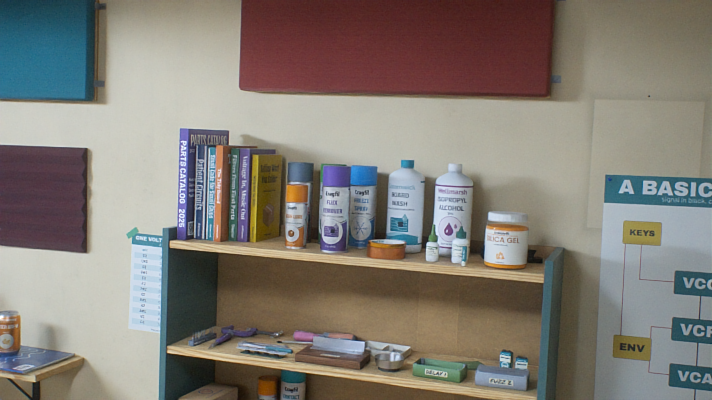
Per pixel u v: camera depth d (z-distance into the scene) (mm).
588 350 1943
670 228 1867
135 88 2304
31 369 2242
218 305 2235
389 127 2070
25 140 2438
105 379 2395
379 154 2083
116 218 2350
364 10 2021
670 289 1875
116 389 2385
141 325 2343
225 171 1994
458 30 1948
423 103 2038
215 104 2225
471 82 1946
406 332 2065
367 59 2026
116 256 2358
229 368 2236
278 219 2139
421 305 2048
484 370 1791
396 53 2001
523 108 1959
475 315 2005
